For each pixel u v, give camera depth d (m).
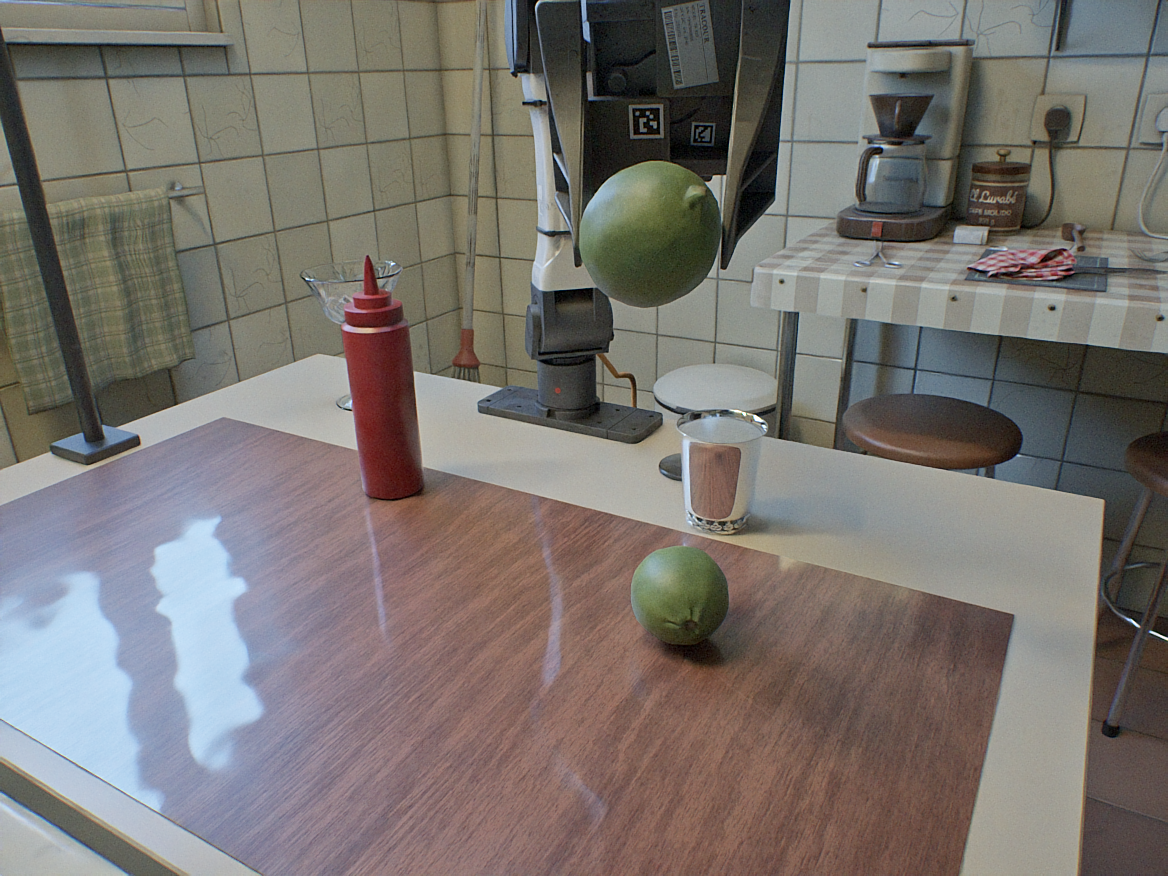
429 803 0.451
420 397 1.014
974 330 1.224
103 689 0.540
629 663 0.554
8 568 0.676
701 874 0.408
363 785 0.463
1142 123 1.500
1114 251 1.412
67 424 1.493
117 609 0.621
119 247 1.451
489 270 2.299
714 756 0.478
